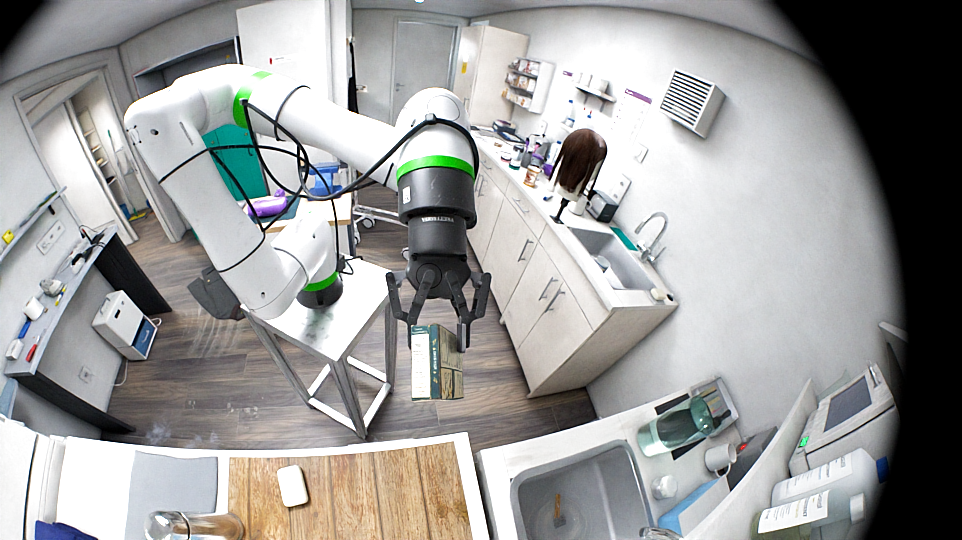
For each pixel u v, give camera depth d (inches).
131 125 8.18
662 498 19.45
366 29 84.61
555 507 25.54
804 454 5.53
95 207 69.49
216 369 62.85
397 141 12.19
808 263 11.52
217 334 68.73
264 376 63.23
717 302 29.01
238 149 64.43
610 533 23.38
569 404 64.31
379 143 15.10
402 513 20.16
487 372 68.27
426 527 19.60
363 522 19.51
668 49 19.55
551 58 50.45
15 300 21.69
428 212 11.76
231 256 16.81
